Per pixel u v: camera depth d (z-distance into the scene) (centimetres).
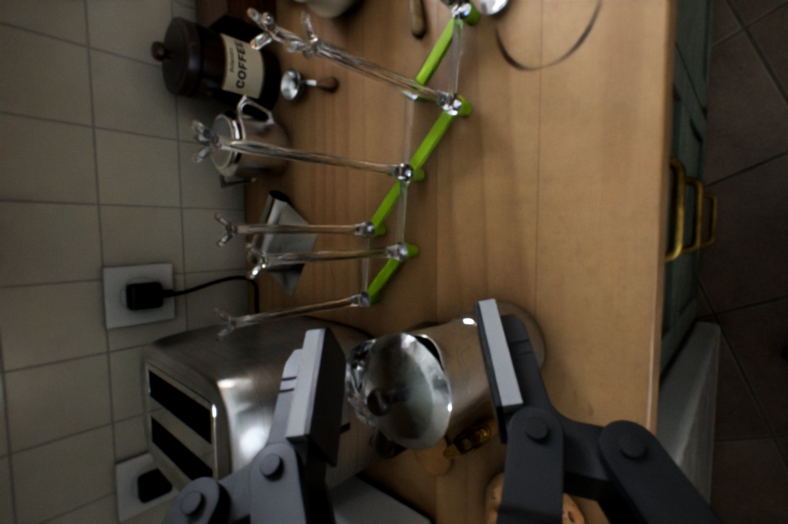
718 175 97.5
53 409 49.9
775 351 92.8
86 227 51.5
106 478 54.5
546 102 33.6
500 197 36.9
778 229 91.2
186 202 60.5
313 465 10.5
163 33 57.1
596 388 32.4
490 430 36.4
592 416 32.7
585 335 32.7
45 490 49.7
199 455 37.7
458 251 40.2
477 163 38.2
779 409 93.0
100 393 53.5
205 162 62.4
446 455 37.7
